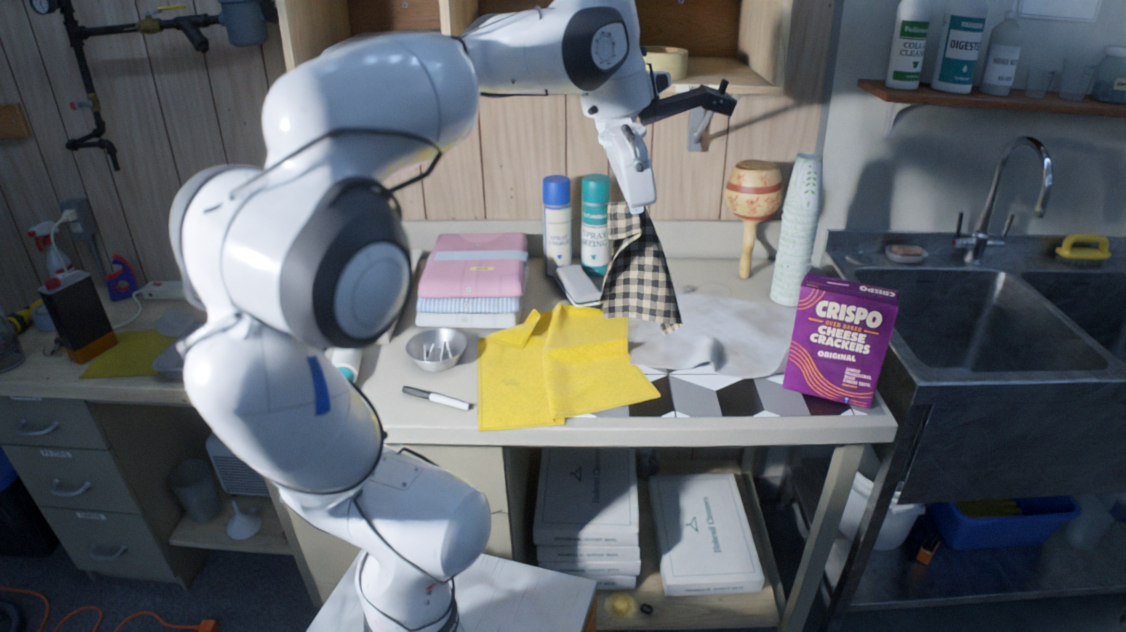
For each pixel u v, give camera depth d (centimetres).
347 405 53.4
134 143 154.2
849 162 154.0
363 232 42.0
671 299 94.2
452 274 135.5
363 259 41.8
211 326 45.5
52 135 152.9
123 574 178.3
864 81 140.5
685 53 114.6
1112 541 162.4
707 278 156.0
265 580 181.6
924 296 160.0
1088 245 160.8
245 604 174.0
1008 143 142.2
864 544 139.8
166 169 157.8
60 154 155.6
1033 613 165.9
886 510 134.2
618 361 125.5
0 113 148.1
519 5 137.2
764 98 147.1
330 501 56.0
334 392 51.6
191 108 149.8
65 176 158.7
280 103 43.6
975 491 129.3
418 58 48.7
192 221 45.8
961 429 120.6
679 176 157.2
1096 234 160.9
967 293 159.3
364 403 58.1
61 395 133.6
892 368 125.2
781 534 197.1
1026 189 155.5
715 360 123.2
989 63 131.6
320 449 51.0
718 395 116.0
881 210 160.0
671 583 153.4
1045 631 160.7
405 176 158.5
